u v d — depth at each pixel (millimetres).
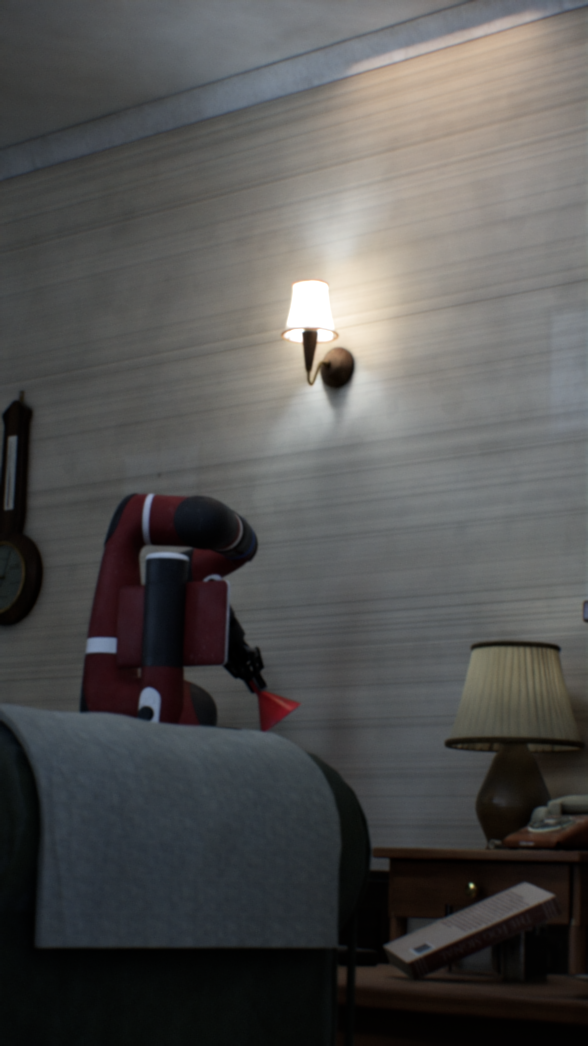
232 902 1312
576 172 4516
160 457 5249
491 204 4660
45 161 5717
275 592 4919
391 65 4925
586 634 4321
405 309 4782
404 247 4813
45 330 5622
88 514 5397
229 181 5233
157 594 3964
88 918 1220
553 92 4591
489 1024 1965
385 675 4660
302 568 4874
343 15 4811
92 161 5597
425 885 3978
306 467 4913
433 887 3965
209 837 1298
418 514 4666
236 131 5243
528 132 4621
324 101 5054
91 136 5576
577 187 4509
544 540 4427
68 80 5259
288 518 4927
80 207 5602
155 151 5435
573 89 4556
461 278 4686
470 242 4684
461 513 4586
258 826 1337
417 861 3999
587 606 3710
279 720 4708
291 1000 1371
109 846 1238
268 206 5128
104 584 4158
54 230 5660
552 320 4500
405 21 4832
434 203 4772
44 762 1220
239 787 1336
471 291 4661
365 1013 2064
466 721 4135
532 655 4137
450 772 4500
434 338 4712
